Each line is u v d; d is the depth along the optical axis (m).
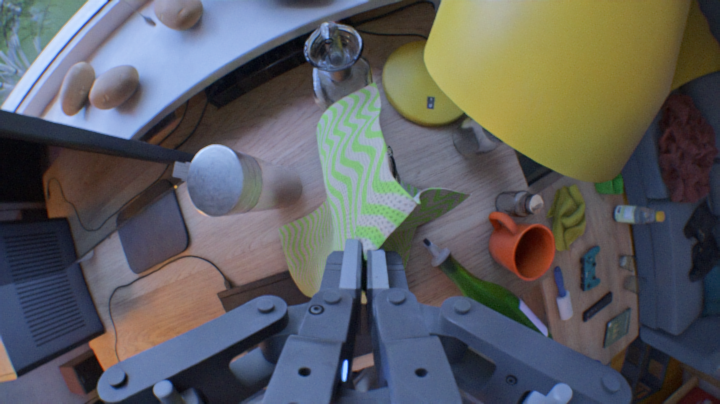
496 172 0.413
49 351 0.274
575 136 0.064
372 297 0.081
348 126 0.206
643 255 0.860
